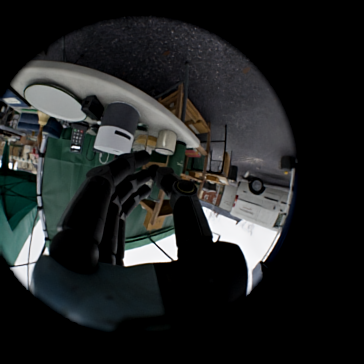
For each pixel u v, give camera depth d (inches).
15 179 53.46
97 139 8.31
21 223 17.42
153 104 7.99
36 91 3.43
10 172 48.49
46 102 5.99
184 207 2.62
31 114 7.80
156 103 8.15
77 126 13.59
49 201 22.61
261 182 61.37
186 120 33.67
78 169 27.20
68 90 5.33
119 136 8.23
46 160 20.62
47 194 21.92
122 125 8.13
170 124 10.41
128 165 3.70
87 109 6.76
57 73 2.81
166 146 12.08
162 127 11.86
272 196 41.61
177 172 14.76
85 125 14.78
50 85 3.42
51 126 11.49
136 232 46.63
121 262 2.35
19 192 48.48
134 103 7.83
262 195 56.97
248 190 79.17
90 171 2.87
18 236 12.76
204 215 2.22
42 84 2.83
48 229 22.36
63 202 25.78
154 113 8.97
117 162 3.40
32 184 70.94
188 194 3.02
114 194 3.54
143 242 50.94
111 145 8.08
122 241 3.08
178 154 14.56
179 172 14.91
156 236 56.34
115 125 7.89
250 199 73.70
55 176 23.10
